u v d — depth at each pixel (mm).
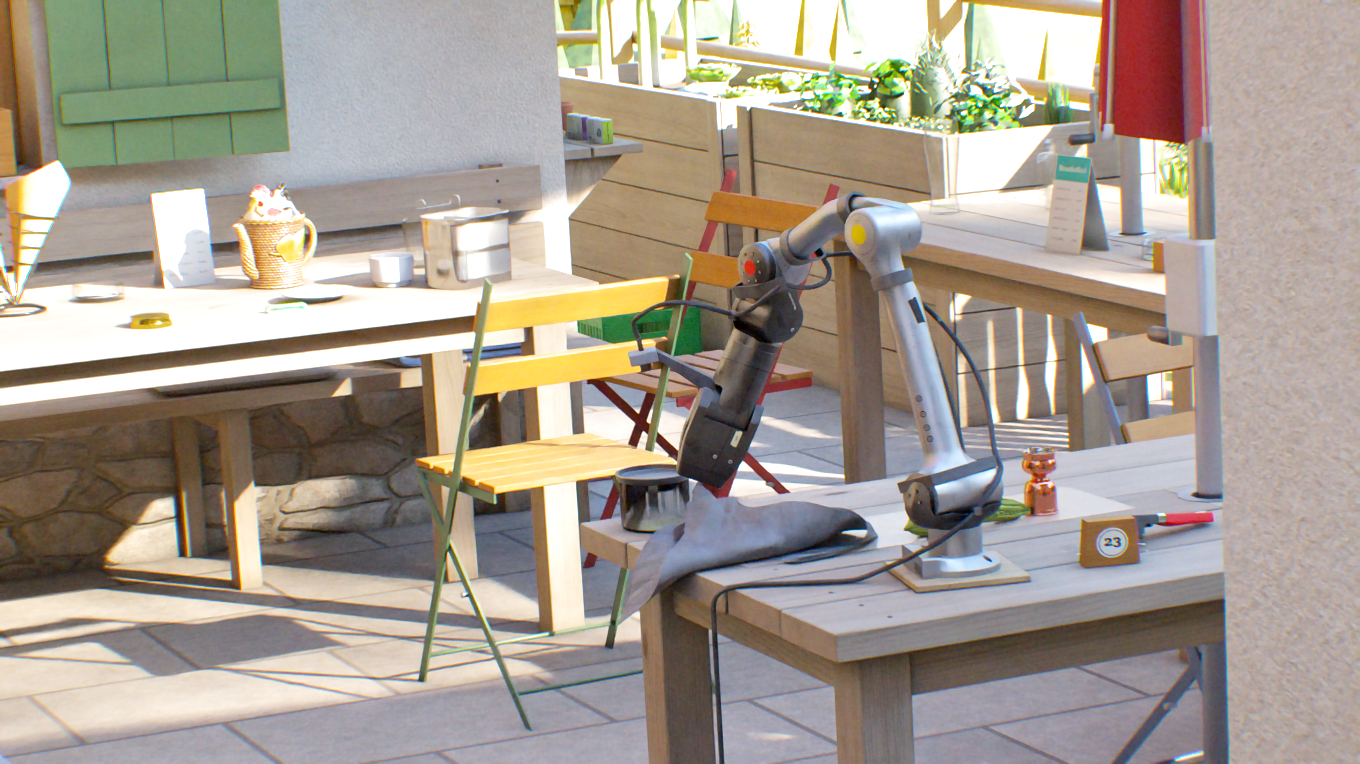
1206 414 4732
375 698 6665
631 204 10593
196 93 7638
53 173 6817
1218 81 2180
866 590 4343
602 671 6781
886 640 4170
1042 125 9483
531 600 7373
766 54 12514
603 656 6892
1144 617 4402
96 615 7422
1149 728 5631
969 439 8805
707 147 10064
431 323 6874
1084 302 6841
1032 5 10824
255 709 6627
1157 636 4415
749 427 4600
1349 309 2088
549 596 7050
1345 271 2086
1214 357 4715
